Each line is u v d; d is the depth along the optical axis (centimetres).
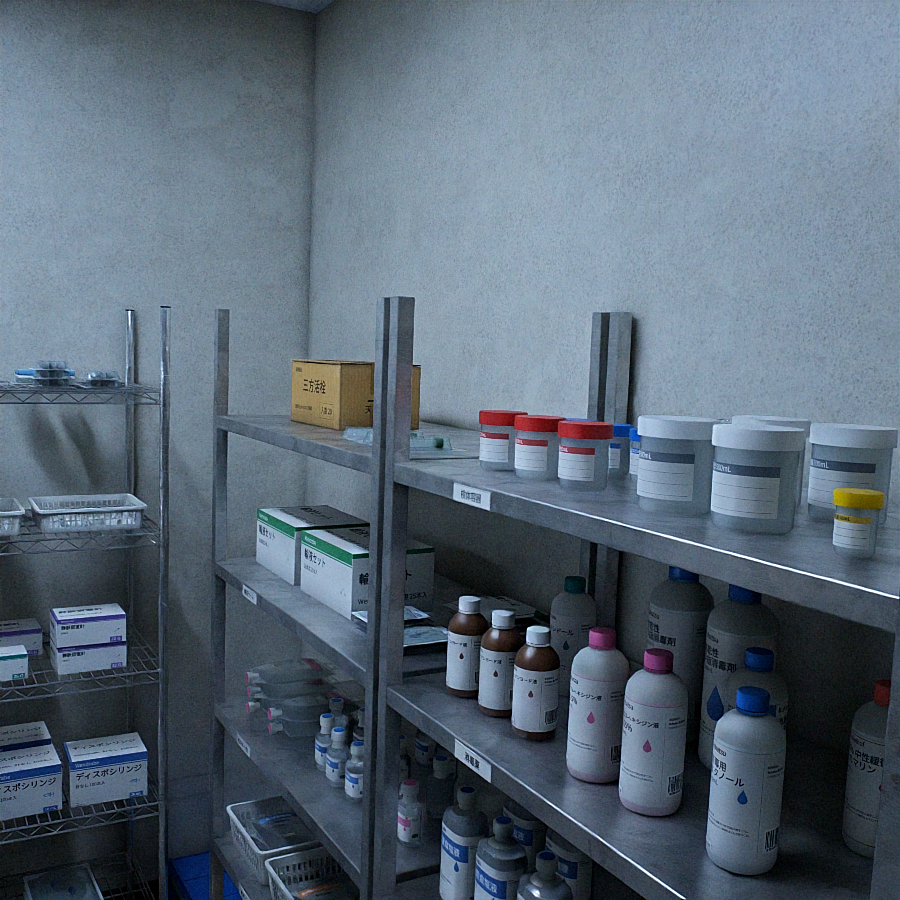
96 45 262.8
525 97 196.4
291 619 187.9
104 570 279.2
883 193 125.5
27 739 253.3
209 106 279.6
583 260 181.0
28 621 256.2
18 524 228.6
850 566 83.7
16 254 258.8
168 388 237.4
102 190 267.8
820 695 135.8
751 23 144.3
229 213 285.8
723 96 149.5
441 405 229.1
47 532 232.1
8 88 253.4
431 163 231.2
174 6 271.7
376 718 156.6
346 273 275.8
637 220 167.6
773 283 141.8
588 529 106.4
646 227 165.6
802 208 137.0
